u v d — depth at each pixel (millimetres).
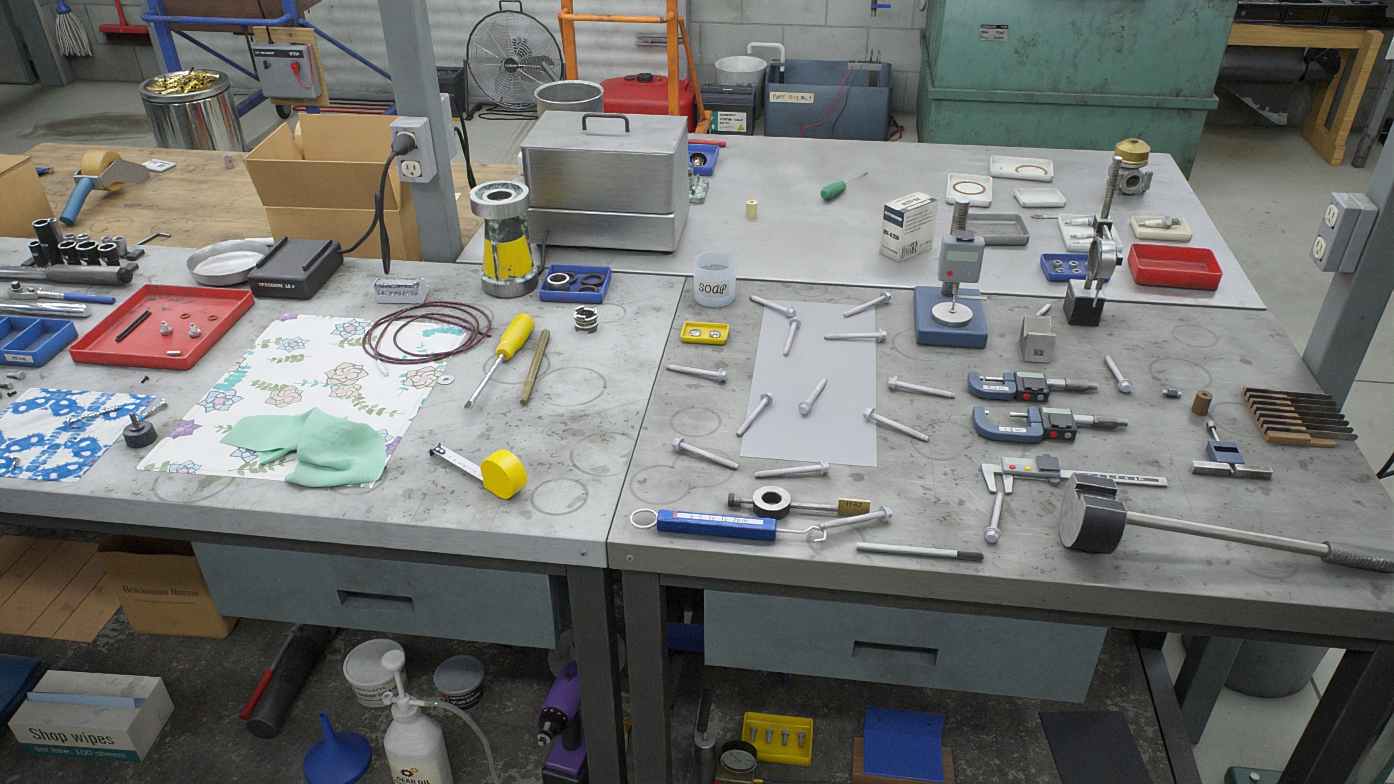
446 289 1825
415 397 1549
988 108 4130
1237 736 2112
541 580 1383
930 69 4312
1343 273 1525
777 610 1354
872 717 1900
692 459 1423
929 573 1247
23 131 5021
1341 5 4316
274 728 1932
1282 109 4626
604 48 5078
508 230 1744
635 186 1848
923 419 1495
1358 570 1238
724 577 1297
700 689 2047
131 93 5474
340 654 2126
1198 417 1495
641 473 1398
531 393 1557
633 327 1713
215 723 1987
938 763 1861
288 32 3940
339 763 1864
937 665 1372
